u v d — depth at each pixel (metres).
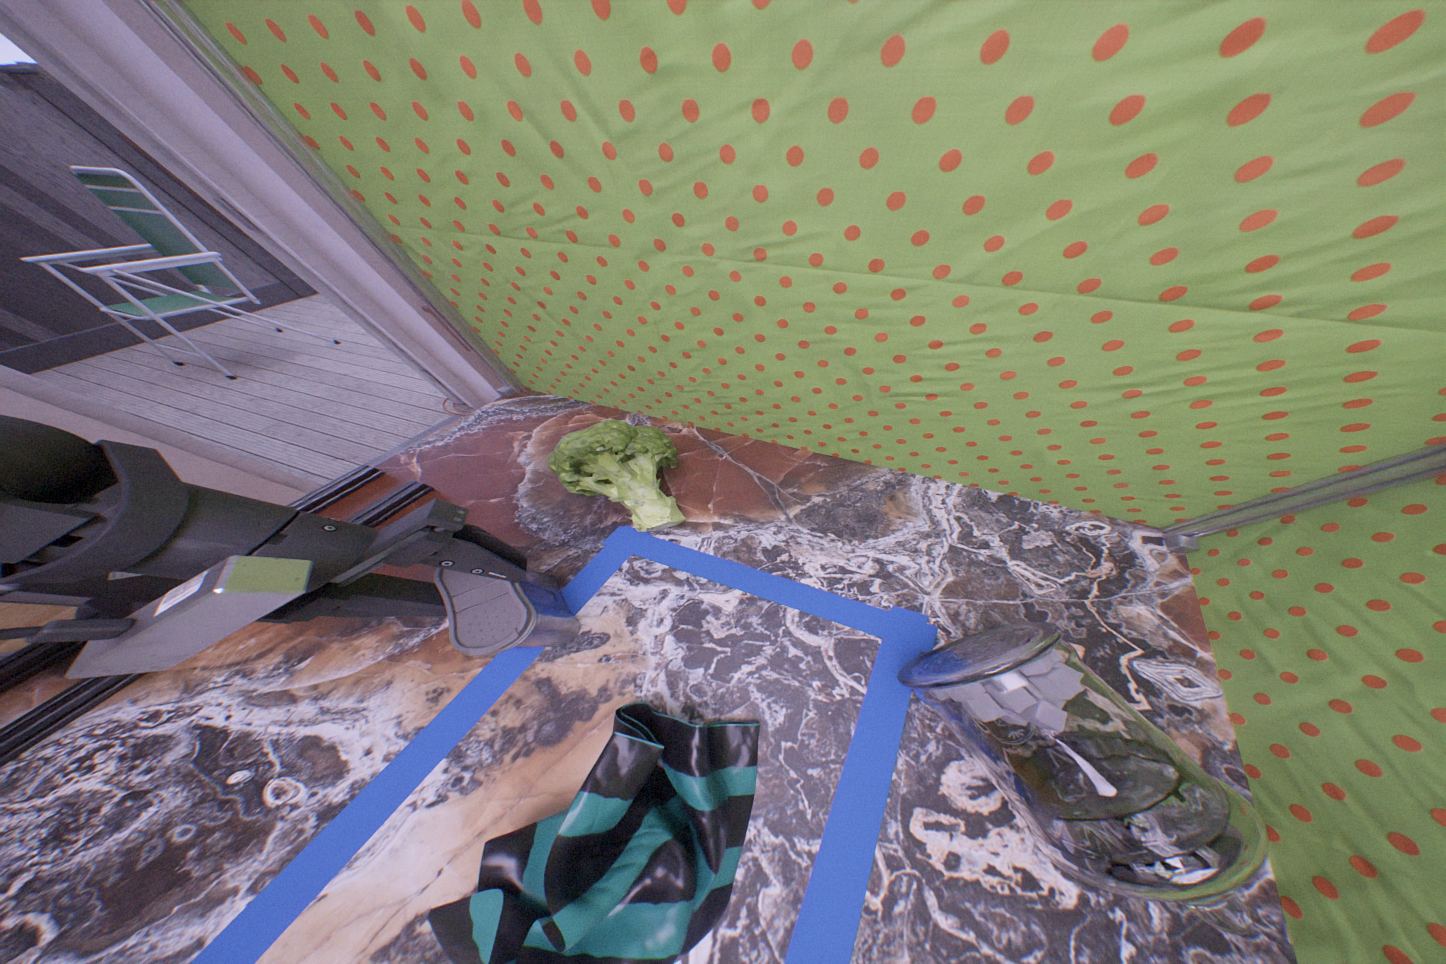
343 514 0.442
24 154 1.927
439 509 0.219
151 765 0.277
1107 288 0.229
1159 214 0.192
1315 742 0.244
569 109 0.236
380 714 0.298
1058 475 0.394
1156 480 0.356
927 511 0.437
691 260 0.305
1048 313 0.253
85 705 0.298
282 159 0.932
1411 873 0.192
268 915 0.225
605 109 0.230
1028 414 0.335
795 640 0.335
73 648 0.332
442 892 0.231
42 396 0.903
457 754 0.280
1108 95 0.164
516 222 0.328
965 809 0.256
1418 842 0.194
